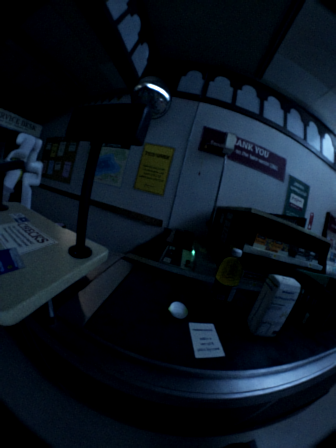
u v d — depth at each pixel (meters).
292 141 1.720
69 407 0.236
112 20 0.488
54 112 1.917
